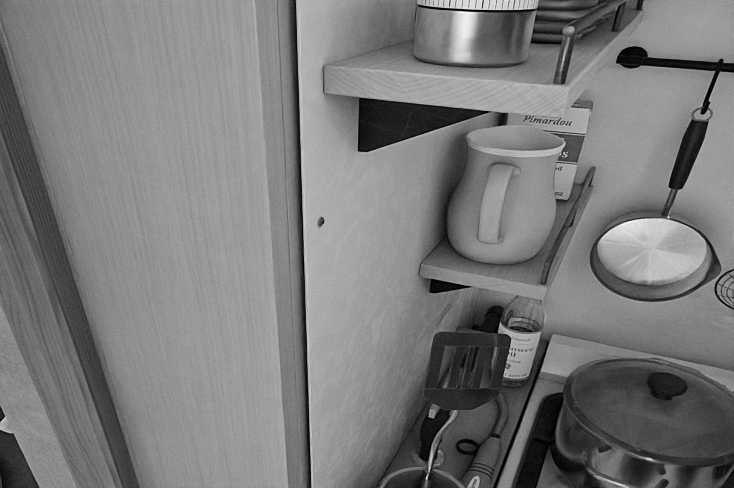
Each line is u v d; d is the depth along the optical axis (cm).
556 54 39.2
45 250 41.4
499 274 62.3
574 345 93.8
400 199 52.3
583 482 72.1
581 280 96.4
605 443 66.6
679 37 73.4
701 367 89.5
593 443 68.6
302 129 33.8
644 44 75.2
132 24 30.7
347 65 33.7
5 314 48.9
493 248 62.0
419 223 59.6
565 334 103.2
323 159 37.0
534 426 86.9
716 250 86.1
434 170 59.0
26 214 39.4
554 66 35.0
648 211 83.8
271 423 45.6
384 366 63.2
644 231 86.1
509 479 77.0
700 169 80.9
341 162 39.5
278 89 31.5
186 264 39.2
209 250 37.7
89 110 34.9
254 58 29.3
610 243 88.1
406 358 70.8
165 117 33.2
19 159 37.6
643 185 84.7
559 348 94.1
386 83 32.8
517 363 89.9
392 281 57.1
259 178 33.2
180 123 33.1
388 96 33.2
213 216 36.0
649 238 86.1
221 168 33.8
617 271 89.0
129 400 51.1
